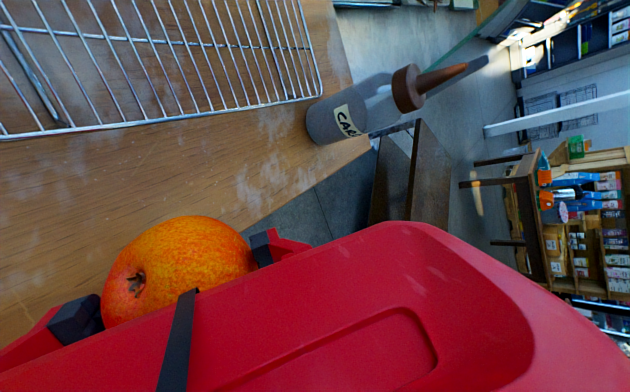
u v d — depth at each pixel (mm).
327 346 63
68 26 200
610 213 4749
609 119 6345
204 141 259
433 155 1907
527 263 5809
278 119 326
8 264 173
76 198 194
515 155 3860
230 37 287
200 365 64
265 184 306
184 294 90
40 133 164
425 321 60
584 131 6628
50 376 74
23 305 176
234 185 278
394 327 63
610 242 4908
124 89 218
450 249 72
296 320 68
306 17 373
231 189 276
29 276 178
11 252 174
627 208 4875
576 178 3483
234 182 279
